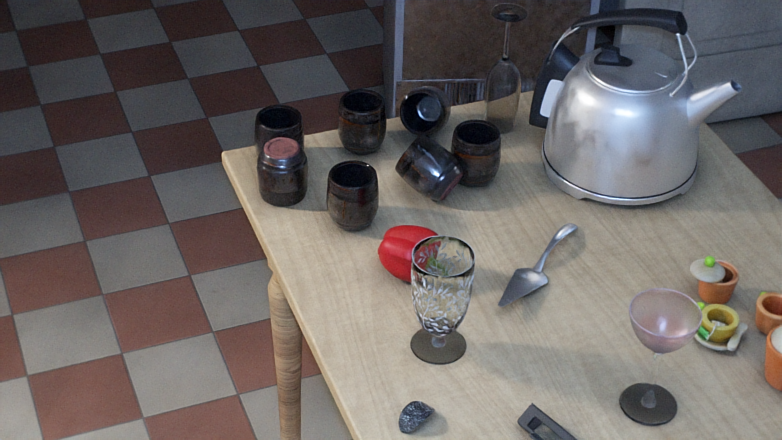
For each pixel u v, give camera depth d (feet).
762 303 6.526
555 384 6.254
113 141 11.897
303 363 9.885
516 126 7.812
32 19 13.408
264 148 7.095
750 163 11.891
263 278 10.579
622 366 6.354
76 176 11.503
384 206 7.220
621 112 7.010
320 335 6.460
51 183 11.422
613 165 7.116
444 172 7.114
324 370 6.321
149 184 11.446
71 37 13.174
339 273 6.802
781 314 6.576
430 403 6.143
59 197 11.281
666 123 7.047
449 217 7.164
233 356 9.921
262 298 10.404
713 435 6.040
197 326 10.151
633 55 7.251
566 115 7.203
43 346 9.949
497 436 6.002
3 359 9.837
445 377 6.270
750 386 6.276
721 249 7.021
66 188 11.375
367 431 6.005
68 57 12.902
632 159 7.085
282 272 6.798
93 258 10.707
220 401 9.578
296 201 7.193
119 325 10.138
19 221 11.031
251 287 10.496
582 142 7.146
